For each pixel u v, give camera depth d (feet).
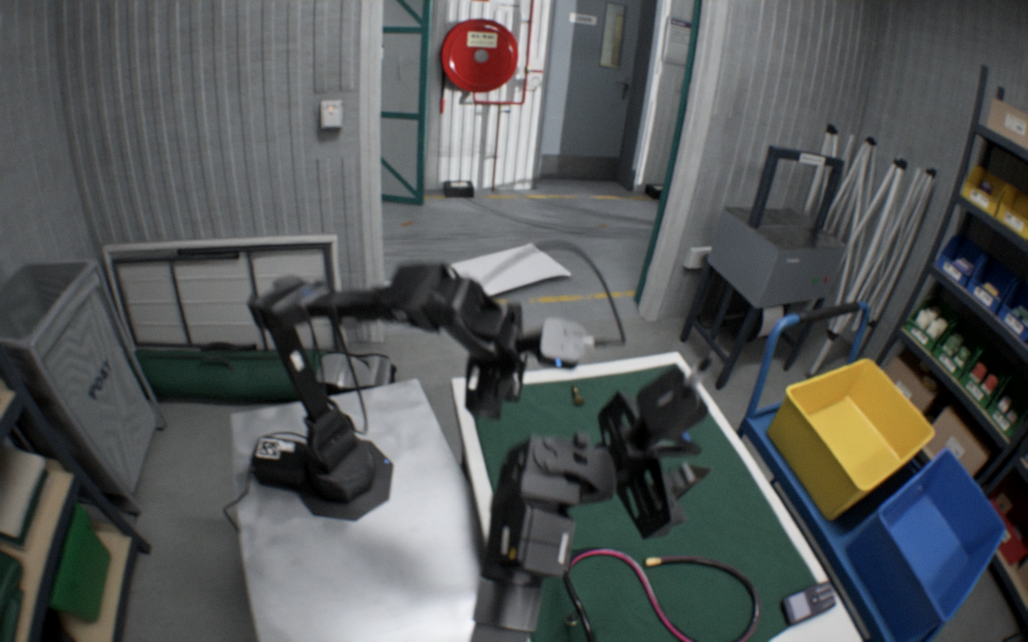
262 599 1.831
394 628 1.835
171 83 4.557
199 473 4.474
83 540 2.371
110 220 5.180
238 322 6.250
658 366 3.475
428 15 9.520
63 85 4.017
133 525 3.534
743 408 6.127
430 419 3.263
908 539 1.758
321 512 2.422
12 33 2.729
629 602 1.783
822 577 1.674
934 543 1.620
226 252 5.826
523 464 1.061
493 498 1.084
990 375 3.369
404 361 6.816
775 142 6.708
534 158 13.134
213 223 5.616
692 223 7.177
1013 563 1.669
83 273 3.368
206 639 2.678
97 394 3.440
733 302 6.988
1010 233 3.003
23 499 1.861
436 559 2.265
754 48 5.767
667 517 1.018
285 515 2.376
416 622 1.884
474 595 2.068
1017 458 2.354
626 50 12.751
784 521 2.105
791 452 2.625
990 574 2.046
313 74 4.992
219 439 5.009
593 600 1.811
